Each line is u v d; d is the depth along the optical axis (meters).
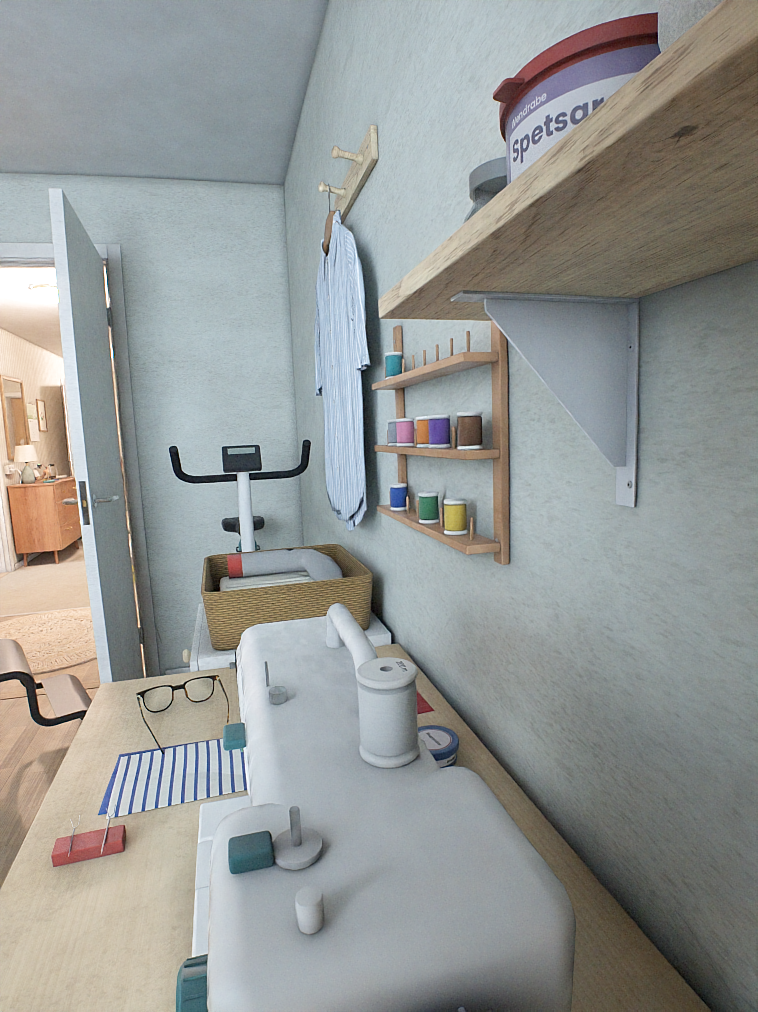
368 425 1.381
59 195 1.707
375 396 1.297
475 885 0.206
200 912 0.441
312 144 1.832
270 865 0.218
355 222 1.356
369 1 1.107
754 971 0.385
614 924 0.490
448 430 0.809
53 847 0.613
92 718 0.912
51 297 4.068
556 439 0.597
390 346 1.154
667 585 0.455
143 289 2.517
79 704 2.047
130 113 1.944
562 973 0.199
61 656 3.071
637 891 0.512
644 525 0.477
